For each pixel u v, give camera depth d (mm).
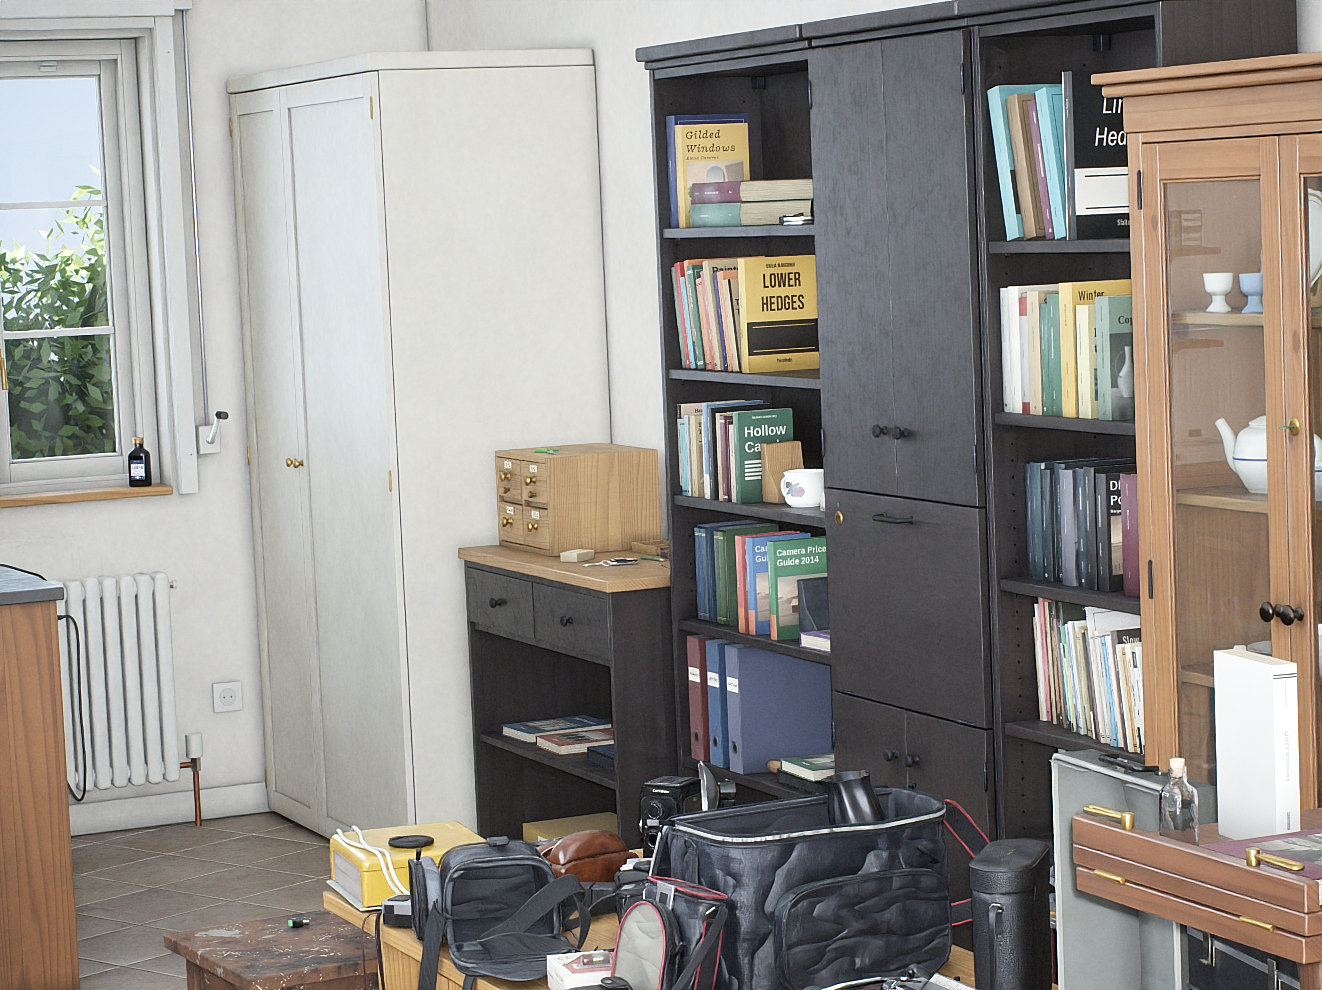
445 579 8085
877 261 6219
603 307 8220
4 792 7038
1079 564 5771
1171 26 5313
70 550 8897
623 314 8129
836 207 6356
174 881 8271
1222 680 3332
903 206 6108
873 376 6271
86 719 8822
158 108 8889
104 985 7168
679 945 4717
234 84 8909
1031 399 5817
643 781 7315
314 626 8659
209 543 9067
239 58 9009
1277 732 3232
